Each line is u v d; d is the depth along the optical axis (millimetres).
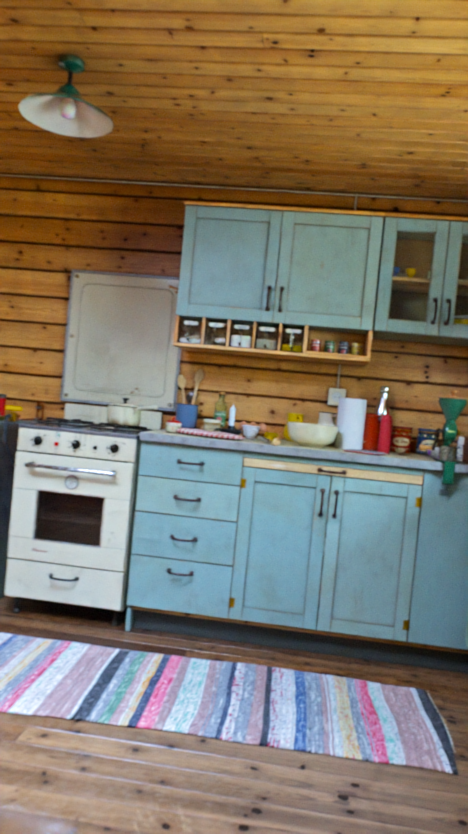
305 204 3223
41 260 3384
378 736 2073
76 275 3341
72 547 2800
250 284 2967
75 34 1998
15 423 2912
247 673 2461
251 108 2386
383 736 2076
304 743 1986
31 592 2829
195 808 1629
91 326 3341
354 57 1979
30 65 2220
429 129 2420
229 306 2980
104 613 2987
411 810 1706
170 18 1865
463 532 2604
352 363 3100
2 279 3410
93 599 2797
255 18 1826
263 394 3261
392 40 1871
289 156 2809
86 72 2232
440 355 3165
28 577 2829
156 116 2531
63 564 2826
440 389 3161
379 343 3191
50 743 1863
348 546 2665
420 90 2140
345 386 3213
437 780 1860
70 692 2174
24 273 3396
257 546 2708
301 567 2689
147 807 1617
